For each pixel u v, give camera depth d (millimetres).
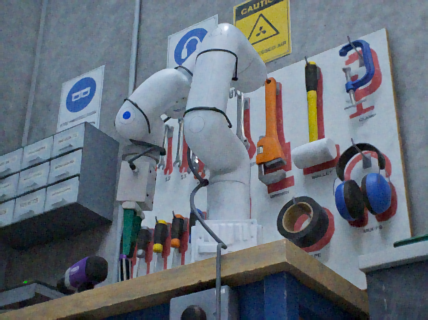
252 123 2194
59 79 2902
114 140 2531
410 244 1292
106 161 2466
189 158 1468
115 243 2361
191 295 1297
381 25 2124
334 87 2078
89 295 1428
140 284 1367
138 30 2738
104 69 2769
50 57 2999
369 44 2070
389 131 1918
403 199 1817
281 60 2285
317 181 1979
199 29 2557
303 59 2236
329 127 2030
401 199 1820
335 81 2085
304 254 1268
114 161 2500
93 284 1912
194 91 1436
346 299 1353
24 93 2934
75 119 2738
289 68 2202
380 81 1999
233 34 1477
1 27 2936
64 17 3060
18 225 2437
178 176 2275
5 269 2607
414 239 1363
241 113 2190
